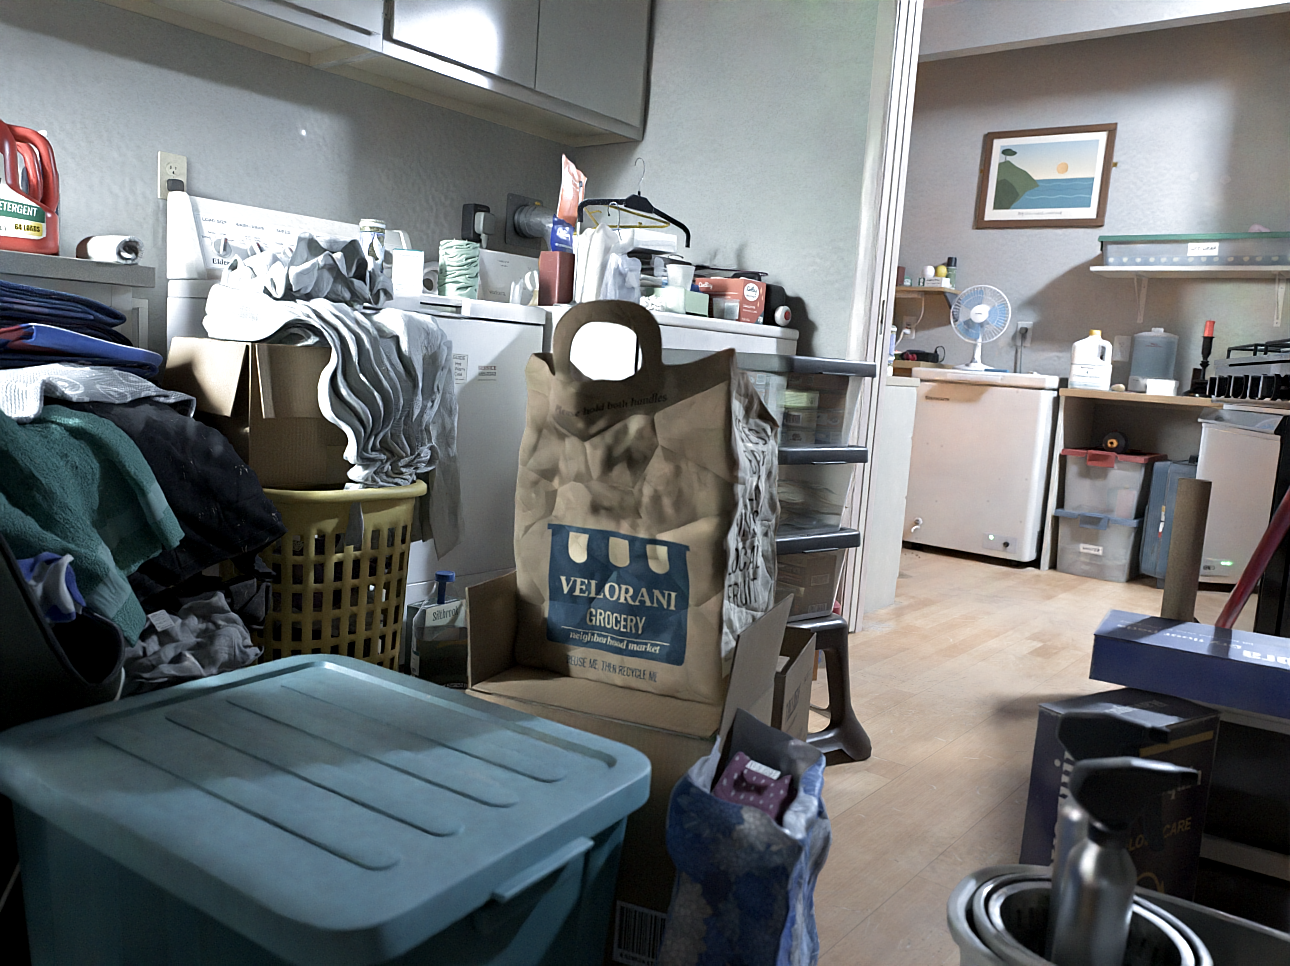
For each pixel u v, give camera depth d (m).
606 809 0.916
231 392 1.697
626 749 1.026
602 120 3.243
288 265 1.799
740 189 3.174
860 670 2.721
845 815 1.821
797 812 1.024
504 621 1.368
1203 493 1.426
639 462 1.245
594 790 0.923
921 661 2.849
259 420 1.724
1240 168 4.270
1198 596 2.496
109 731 0.987
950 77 5.037
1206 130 4.343
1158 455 4.326
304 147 2.779
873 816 1.825
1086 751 1.035
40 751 0.924
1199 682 1.275
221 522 1.485
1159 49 4.441
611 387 1.209
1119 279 4.592
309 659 1.241
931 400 4.575
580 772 0.976
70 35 2.294
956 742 2.229
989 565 4.429
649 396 1.223
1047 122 4.755
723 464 1.208
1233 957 1.037
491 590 1.333
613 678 1.320
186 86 2.510
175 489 1.442
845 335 2.971
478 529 2.543
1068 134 4.689
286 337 1.833
